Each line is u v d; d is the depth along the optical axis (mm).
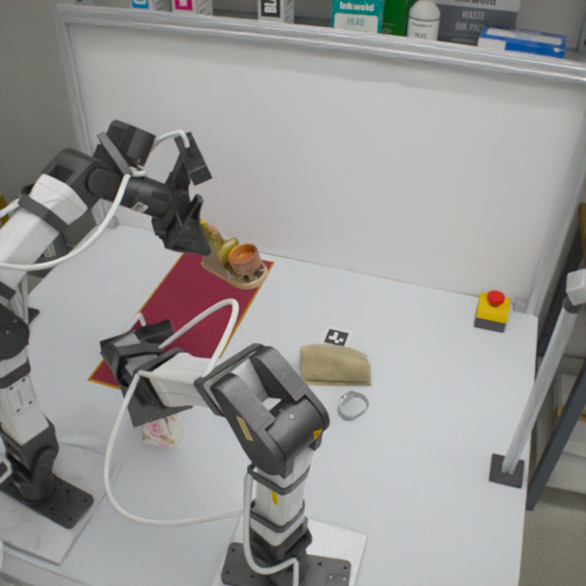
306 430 727
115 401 1274
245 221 1614
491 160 1309
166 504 1097
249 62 1340
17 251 833
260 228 1614
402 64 1242
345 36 1212
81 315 1469
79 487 1102
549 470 1860
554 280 2180
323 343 1409
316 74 1311
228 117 1440
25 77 2240
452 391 1305
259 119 1419
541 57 1147
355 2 1483
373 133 1355
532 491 1943
